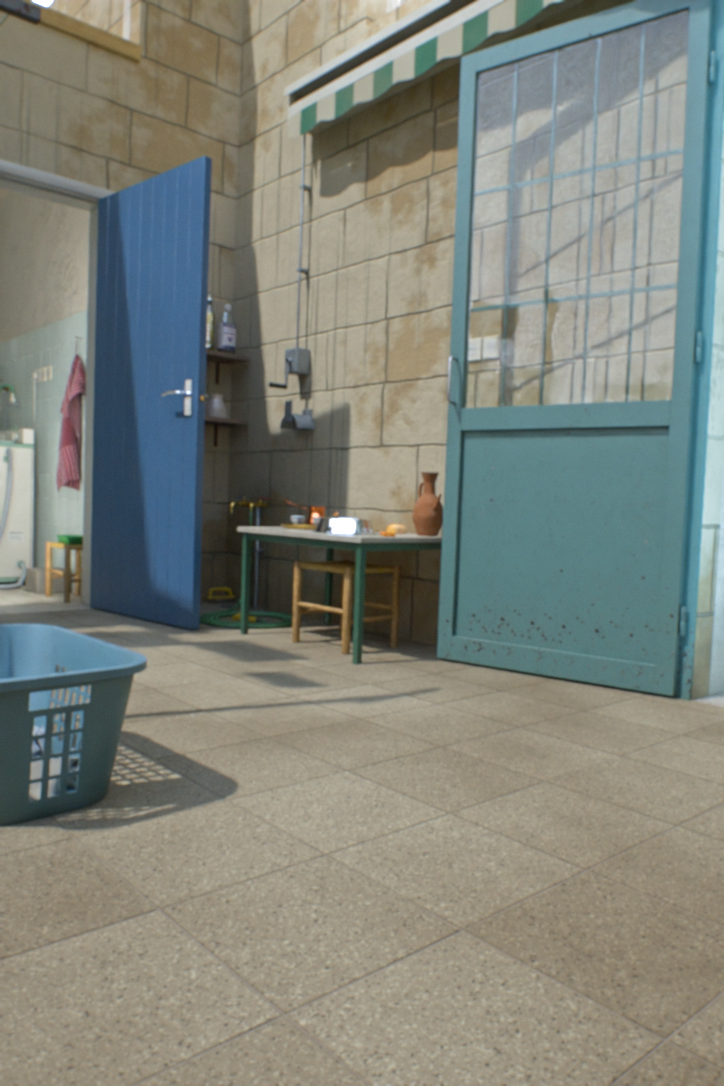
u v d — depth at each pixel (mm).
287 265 4127
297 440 4080
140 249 3719
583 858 1365
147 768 1736
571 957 1058
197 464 3480
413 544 3085
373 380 3652
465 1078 824
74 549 4281
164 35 4122
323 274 3910
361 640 2940
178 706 2259
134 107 4047
